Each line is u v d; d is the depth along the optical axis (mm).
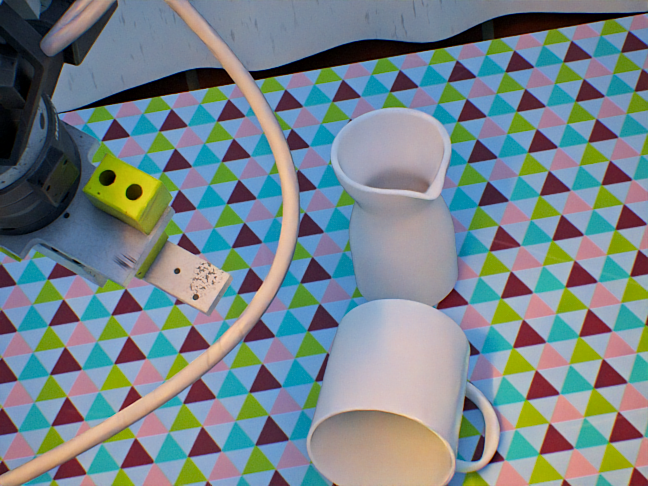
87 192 825
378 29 1392
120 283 829
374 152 1190
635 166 1281
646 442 1128
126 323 1241
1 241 845
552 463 1126
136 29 1361
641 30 1371
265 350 1211
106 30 1353
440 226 1184
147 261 846
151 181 821
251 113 1361
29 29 742
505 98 1340
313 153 1326
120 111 1379
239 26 1362
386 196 1134
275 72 1457
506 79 1353
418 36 1387
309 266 1255
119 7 1343
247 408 1181
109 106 1384
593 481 1114
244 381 1196
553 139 1307
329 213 1286
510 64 1363
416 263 1185
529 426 1146
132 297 1256
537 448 1135
